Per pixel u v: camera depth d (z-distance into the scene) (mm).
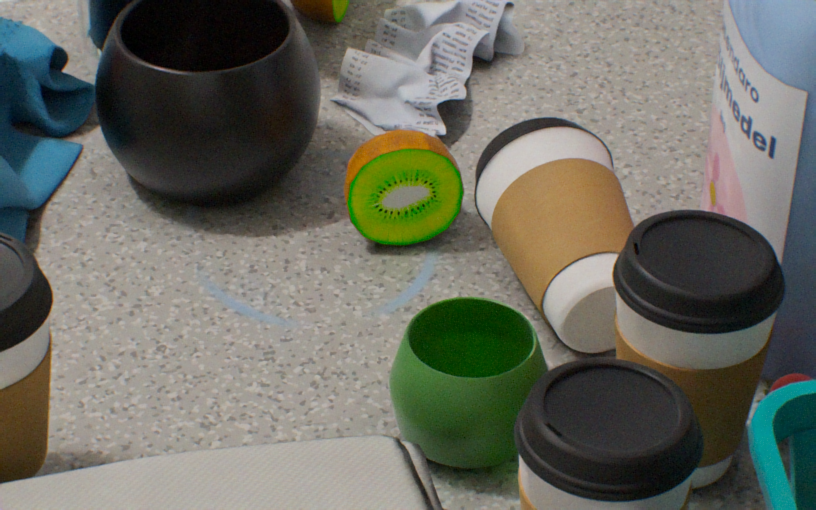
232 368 916
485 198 957
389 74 1076
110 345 927
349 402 899
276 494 786
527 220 925
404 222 978
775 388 879
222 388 905
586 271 897
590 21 1153
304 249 985
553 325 909
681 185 1030
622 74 1110
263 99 965
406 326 940
